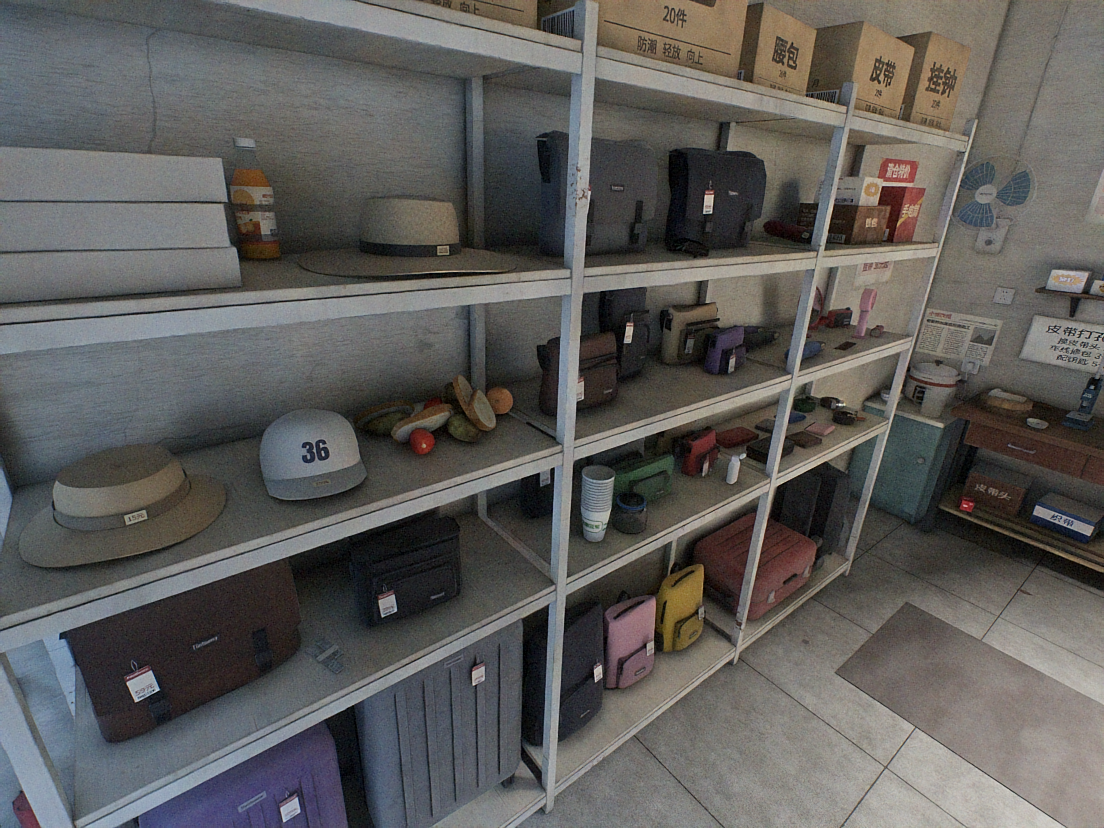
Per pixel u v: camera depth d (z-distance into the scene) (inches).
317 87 42.40
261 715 39.35
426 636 46.79
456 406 50.92
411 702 50.51
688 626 83.97
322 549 54.92
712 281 77.71
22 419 37.79
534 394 59.41
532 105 53.98
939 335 133.23
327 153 44.24
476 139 49.90
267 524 35.37
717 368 67.98
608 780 70.14
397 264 36.18
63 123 34.60
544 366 52.39
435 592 48.76
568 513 51.27
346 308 32.90
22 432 38.01
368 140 45.81
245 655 40.18
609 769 71.48
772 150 79.39
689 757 73.41
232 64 38.82
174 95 37.43
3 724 28.61
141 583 30.73
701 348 72.11
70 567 30.85
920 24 93.53
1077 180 109.48
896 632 95.96
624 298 61.15
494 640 54.26
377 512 38.62
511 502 67.12
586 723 71.75
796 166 84.23
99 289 26.49
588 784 69.57
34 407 37.99
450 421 47.85
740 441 84.82
